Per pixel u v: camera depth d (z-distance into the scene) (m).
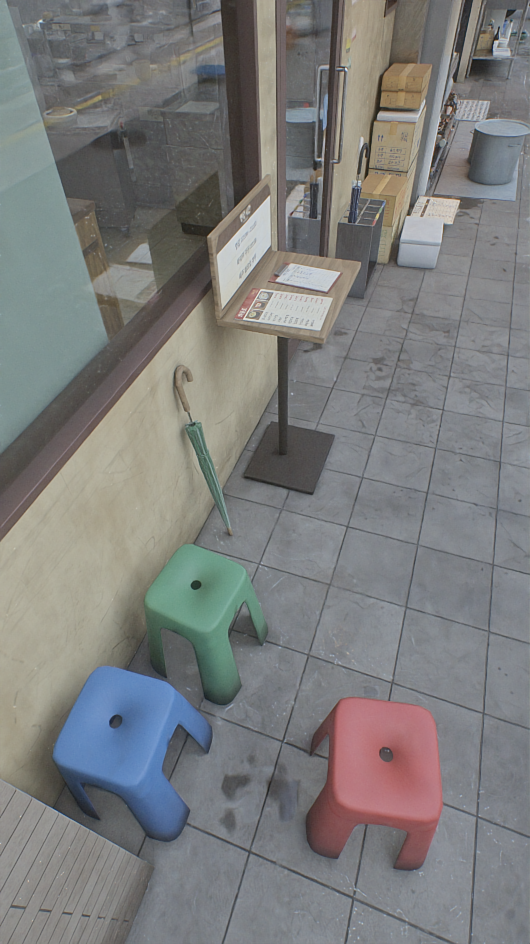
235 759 1.639
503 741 1.656
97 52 4.515
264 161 1.960
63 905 0.941
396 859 1.463
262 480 2.399
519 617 1.935
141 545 1.719
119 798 1.578
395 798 1.184
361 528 2.224
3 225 1.076
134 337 1.509
